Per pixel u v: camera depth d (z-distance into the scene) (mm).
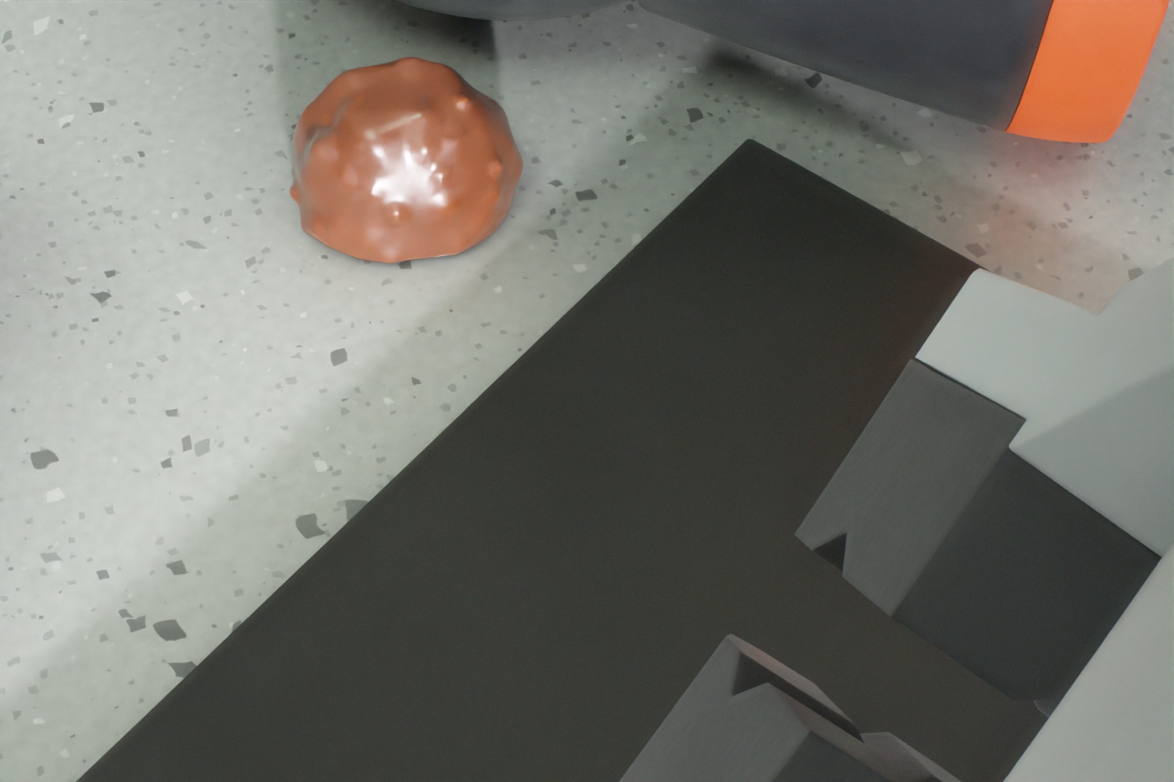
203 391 337
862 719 299
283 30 382
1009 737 297
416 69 342
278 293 348
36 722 304
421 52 379
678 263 346
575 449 325
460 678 303
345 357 341
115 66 377
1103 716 61
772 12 333
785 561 314
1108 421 91
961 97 335
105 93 374
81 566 319
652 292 342
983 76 326
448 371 339
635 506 319
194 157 365
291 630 308
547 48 380
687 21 349
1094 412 91
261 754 296
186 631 313
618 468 323
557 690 302
